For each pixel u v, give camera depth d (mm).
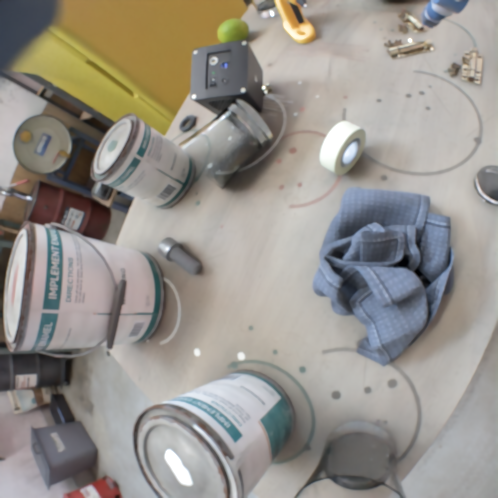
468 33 169
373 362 186
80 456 1298
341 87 257
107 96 813
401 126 211
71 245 231
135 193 311
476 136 166
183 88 784
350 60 257
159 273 338
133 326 287
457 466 475
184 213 344
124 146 250
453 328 156
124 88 684
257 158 299
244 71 228
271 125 300
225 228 301
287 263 250
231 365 256
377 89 231
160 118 852
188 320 300
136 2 494
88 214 1671
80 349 1782
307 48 299
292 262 248
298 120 280
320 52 285
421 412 151
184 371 287
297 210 257
